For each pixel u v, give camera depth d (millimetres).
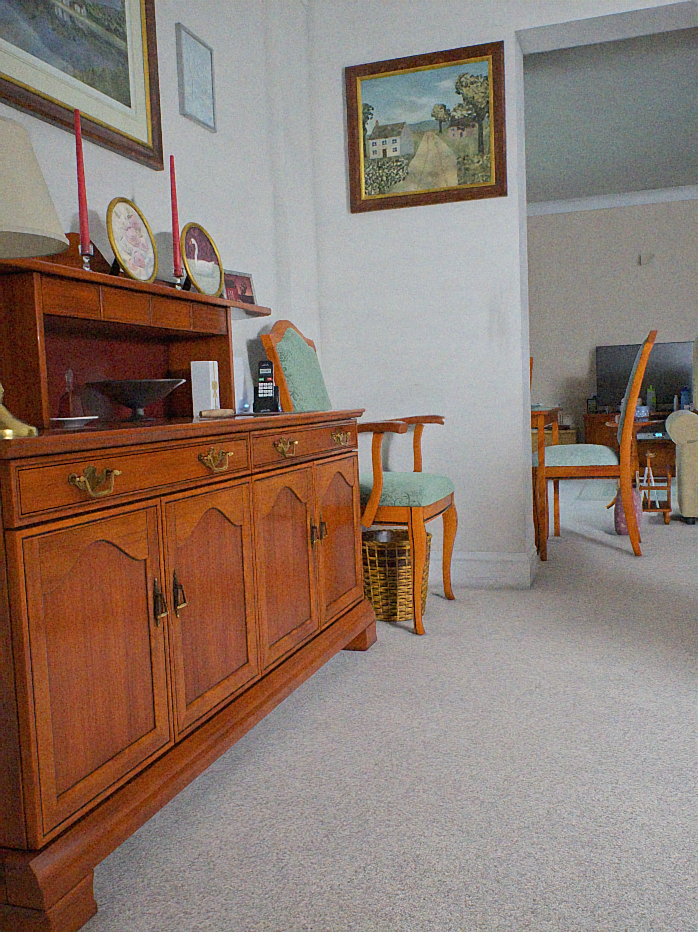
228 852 1536
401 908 1348
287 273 3357
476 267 3429
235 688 1906
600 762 1843
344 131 3550
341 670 2530
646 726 2026
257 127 3215
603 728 2025
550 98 5086
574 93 5016
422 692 2317
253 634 1997
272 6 3278
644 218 7699
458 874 1437
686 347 7441
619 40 4271
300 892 1403
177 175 2653
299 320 3443
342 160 3564
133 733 1536
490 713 2147
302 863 1490
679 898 1345
